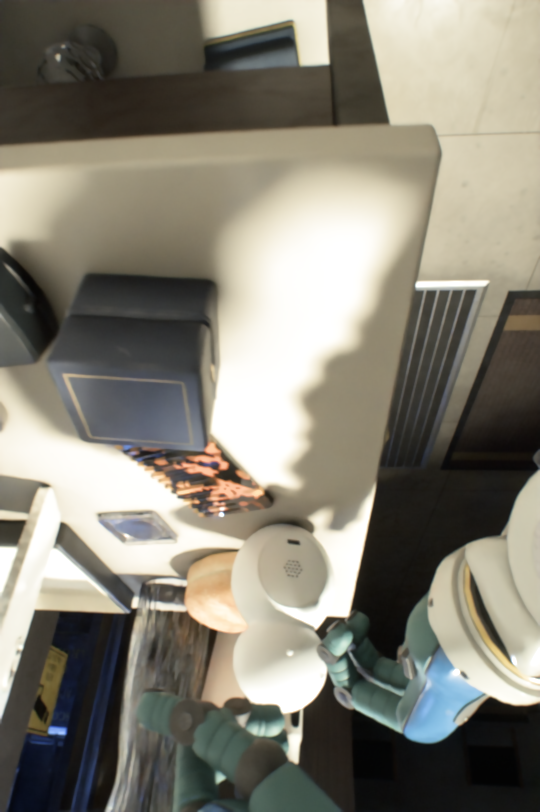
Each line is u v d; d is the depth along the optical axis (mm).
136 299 204
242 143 179
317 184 179
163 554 470
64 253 208
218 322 230
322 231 193
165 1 503
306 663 329
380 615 3304
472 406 1531
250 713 241
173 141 184
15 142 227
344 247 198
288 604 345
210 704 214
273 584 351
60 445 328
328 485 348
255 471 339
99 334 192
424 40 806
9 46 541
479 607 201
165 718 209
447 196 1014
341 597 538
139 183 182
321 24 512
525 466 1778
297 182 178
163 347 189
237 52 519
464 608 200
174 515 401
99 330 193
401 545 2387
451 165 964
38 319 225
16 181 184
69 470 353
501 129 906
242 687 331
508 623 180
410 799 3991
